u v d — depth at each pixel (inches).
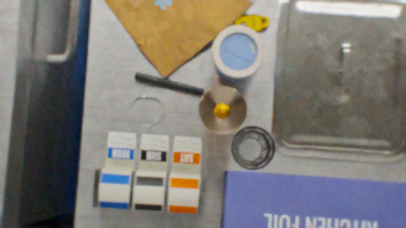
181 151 60.86
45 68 68.48
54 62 69.22
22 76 59.94
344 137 61.05
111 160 60.79
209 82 61.48
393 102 61.29
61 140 78.95
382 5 61.96
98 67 61.54
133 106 61.31
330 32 61.68
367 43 61.63
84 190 60.77
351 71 60.38
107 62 61.57
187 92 61.41
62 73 76.96
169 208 58.01
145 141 60.91
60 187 80.34
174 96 61.38
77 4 69.65
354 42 61.63
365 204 55.89
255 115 61.29
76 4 69.59
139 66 61.56
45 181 72.04
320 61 61.50
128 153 60.83
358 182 56.01
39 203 70.00
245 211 55.81
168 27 61.49
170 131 61.16
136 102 61.33
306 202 55.88
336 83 61.37
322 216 55.81
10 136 57.43
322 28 61.71
